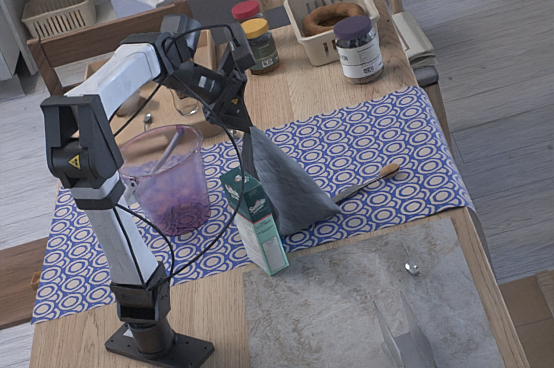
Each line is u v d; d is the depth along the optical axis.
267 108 2.543
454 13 4.376
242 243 2.138
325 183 2.229
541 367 2.731
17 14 4.949
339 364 1.793
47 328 2.084
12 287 3.604
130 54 1.839
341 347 1.824
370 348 1.804
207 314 1.991
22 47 4.902
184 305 2.030
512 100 3.753
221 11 3.582
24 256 3.735
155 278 1.868
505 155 3.505
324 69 2.622
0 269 3.710
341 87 2.531
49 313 2.119
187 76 1.954
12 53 4.785
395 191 2.143
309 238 2.093
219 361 1.879
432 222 2.031
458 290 1.861
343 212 2.132
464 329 1.782
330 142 2.350
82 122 1.713
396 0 3.399
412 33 3.202
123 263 1.835
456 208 2.050
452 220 2.024
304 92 2.558
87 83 1.773
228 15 3.600
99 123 1.716
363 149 2.294
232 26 2.007
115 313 2.066
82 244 2.284
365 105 2.436
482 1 4.395
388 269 1.955
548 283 2.914
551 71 3.837
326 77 2.588
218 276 2.074
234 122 2.041
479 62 4.016
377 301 1.893
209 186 2.336
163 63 1.881
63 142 1.742
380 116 2.381
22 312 3.476
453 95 3.879
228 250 2.131
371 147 2.292
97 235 1.819
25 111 4.685
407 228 2.036
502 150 3.531
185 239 2.200
